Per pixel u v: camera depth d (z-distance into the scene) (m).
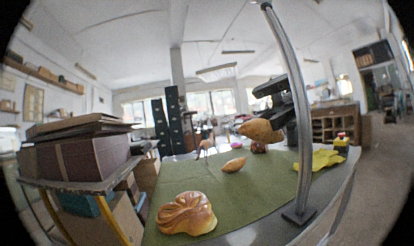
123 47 2.997
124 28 2.245
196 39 3.664
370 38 1.562
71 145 0.263
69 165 0.252
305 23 2.612
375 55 1.739
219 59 5.485
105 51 2.783
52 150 0.223
